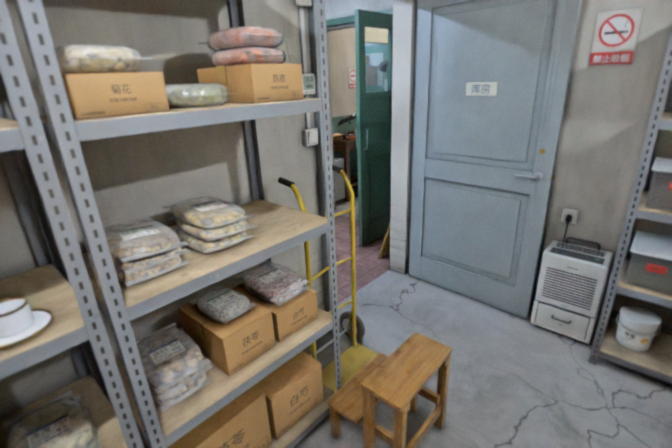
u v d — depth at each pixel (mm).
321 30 1253
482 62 2255
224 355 1331
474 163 2479
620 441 1659
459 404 1895
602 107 2090
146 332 1556
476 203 2544
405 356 1590
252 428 1495
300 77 1317
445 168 2626
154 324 1575
